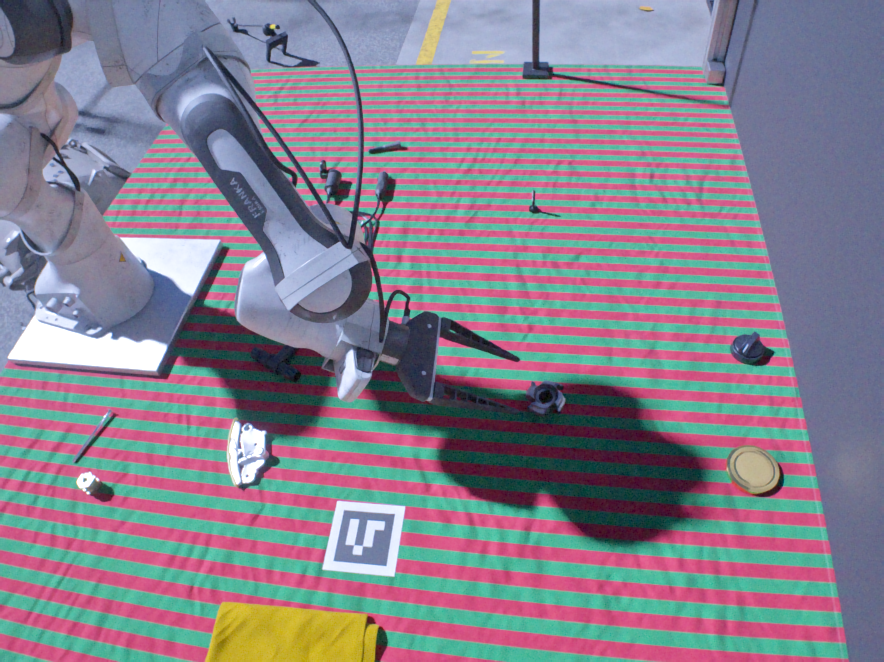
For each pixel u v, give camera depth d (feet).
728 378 2.987
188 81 1.943
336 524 2.724
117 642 2.477
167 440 3.065
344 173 4.238
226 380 3.260
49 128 2.775
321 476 2.873
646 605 2.395
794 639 2.253
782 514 2.555
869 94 2.296
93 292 3.327
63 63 11.579
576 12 10.732
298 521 2.748
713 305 3.266
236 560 2.660
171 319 3.492
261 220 2.020
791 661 2.208
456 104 4.629
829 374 2.582
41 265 6.187
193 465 2.966
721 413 2.876
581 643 2.335
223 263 3.808
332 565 2.612
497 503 2.717
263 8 12.036
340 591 2.543
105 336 3.462
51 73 2.458
